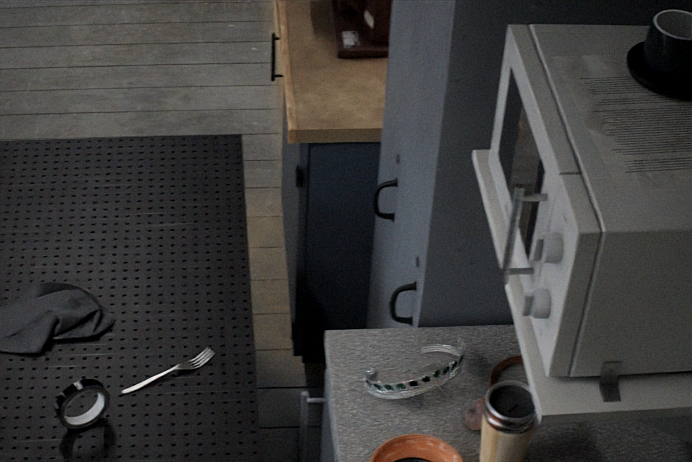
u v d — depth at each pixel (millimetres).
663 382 1728
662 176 1628
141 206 2926
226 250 2828
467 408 2239
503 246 1925
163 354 2587
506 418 2001
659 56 1741
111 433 2426
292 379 3501
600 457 2165
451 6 1982
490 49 2019
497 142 1984
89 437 2415
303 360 3417
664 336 1675
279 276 3803
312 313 3308
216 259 2805
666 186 1613
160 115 4372
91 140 3102
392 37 2653
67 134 4273
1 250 2801
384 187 2633
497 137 1983
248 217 3999
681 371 1745
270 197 4071
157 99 4441
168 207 2928
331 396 2259
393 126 2671
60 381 2518
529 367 1743
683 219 1567
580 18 1994
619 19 2000
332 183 3039
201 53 4665
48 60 4599
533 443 2184
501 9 1973
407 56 2453
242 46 4709
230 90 4497
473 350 2345
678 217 1569
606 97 1755
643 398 1705
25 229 2850
